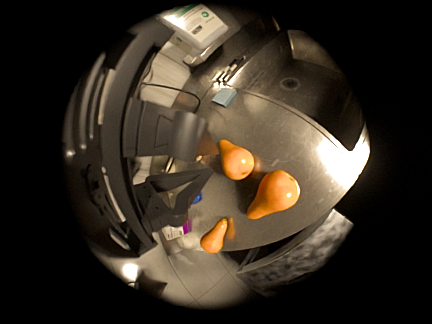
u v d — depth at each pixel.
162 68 0.197
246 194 0.171
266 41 0.130
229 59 0.254
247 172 0.144
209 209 0.236
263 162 0.159
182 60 0.206
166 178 0.072
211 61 0.243
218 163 0.242
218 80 0.307
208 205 0.241
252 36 0.142
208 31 0.080
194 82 0.300
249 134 0.189
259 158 0.166
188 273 0.170
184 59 0.200
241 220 0.163
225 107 0.257
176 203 0.050
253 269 0.116
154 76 0.207
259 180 0.158
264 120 0.166
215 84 0.328
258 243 0.117
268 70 0.254
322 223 0.061
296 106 0.244
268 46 0.141
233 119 0.228
